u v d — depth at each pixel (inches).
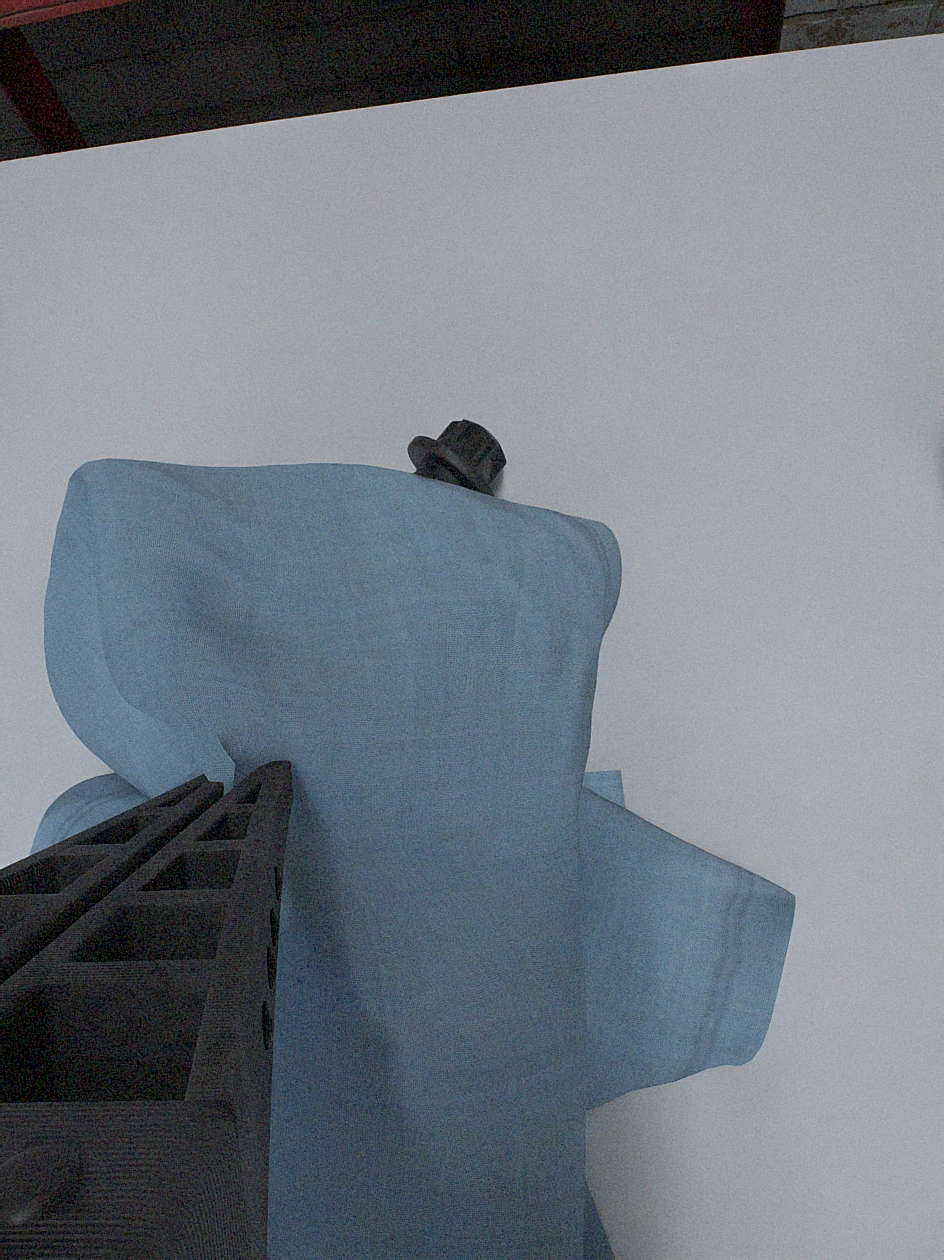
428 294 10.72
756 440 8.97
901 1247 5.85
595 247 10.61
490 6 37.78
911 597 7.93
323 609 6.09
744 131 11.12
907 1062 6.32
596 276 10.39
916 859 6.93
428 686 5.99
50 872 3.47
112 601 5.35
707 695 7.83
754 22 36.18
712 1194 6.16
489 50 39.47
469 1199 5.02
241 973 2.36
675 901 6.59
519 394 9.76
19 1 13.85
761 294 9.84
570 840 6.84
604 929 6.73
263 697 5.28
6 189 13.33
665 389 9.46
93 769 8.53
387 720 5.73
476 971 5.36
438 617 6.22
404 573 6.41
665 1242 6.08
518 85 40.90
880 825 7.09
